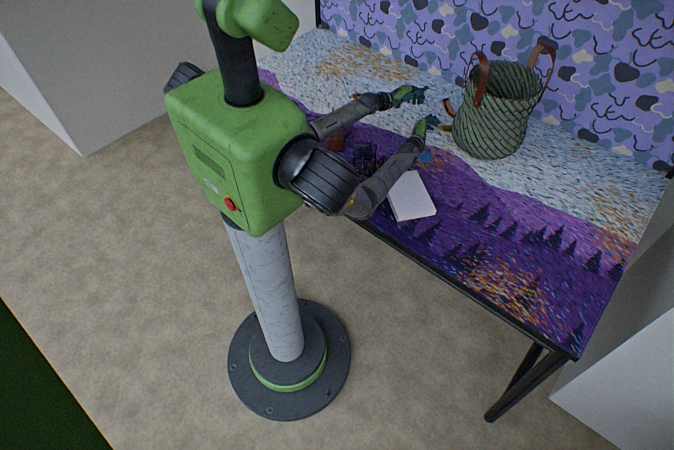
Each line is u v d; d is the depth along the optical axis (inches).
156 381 70.20
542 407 67.23
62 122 96.34
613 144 59.34
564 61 56.96
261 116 30.85
